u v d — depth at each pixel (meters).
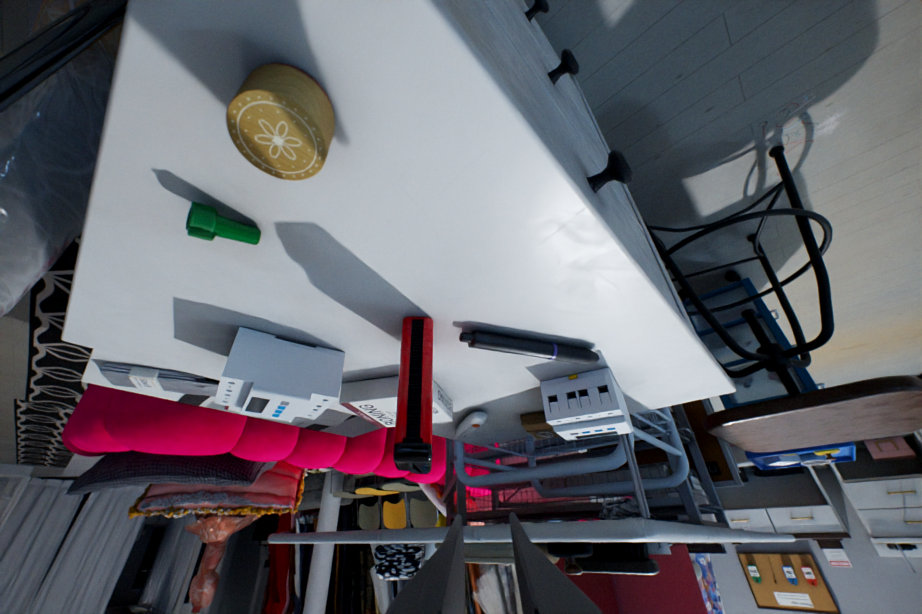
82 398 1.220
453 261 0.222
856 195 1.132
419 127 0.151
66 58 0.483
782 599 2.647
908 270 1.445
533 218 0.193
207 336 0.302
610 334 0.301
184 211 0.188
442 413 0.402
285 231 0.200
